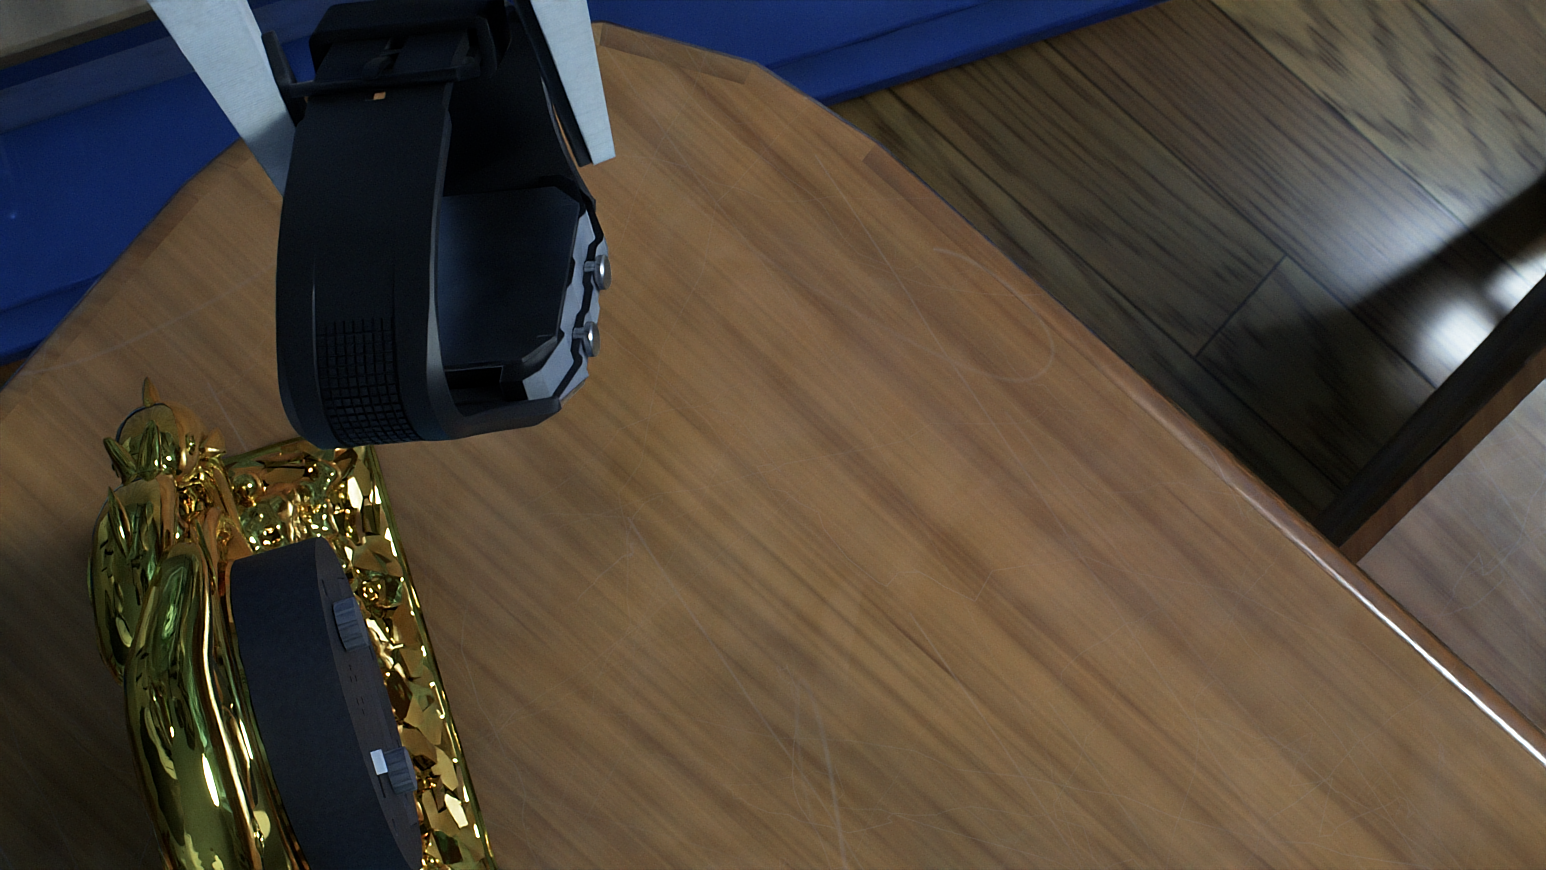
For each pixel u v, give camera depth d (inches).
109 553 23.63
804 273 29.29
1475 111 59.13
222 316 29.29
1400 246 59.06
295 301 18.47
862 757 29.15
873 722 29.16
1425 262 59.05
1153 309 59.04
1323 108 59.14
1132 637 29.18
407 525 29.23
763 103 29.34
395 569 28.89
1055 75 59.17
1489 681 41.14
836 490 29.23
